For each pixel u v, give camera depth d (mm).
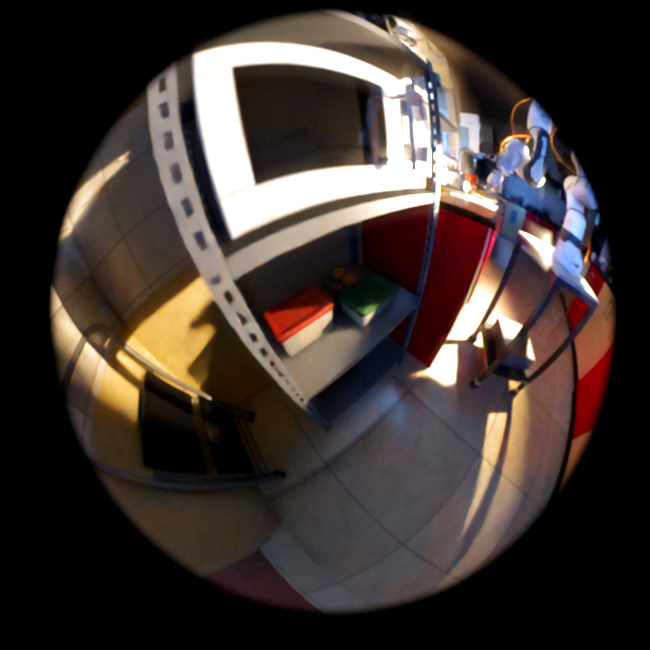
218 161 104
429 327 787
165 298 412
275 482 581
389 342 968
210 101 53
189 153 243
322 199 205
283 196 172
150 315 384
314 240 727
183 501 158
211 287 163
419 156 238
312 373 492
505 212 1912
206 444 471
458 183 858
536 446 291
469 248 439
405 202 301
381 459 631
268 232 198
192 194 101
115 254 201
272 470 629
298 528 397
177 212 100
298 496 530
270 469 632
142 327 368
